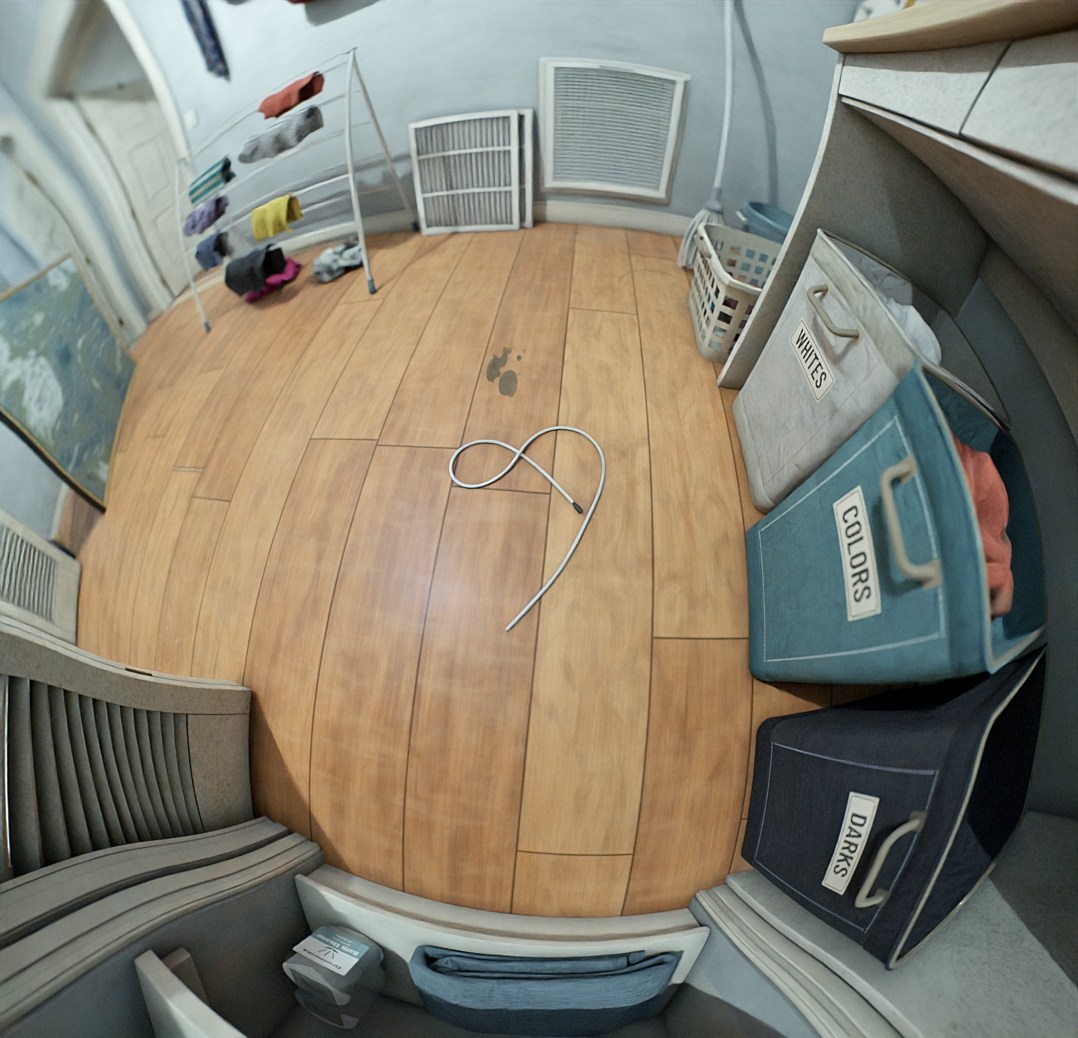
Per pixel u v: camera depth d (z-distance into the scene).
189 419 0.779
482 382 0.782
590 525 0.645
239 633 0.544
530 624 0.575
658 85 0.547
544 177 0.977
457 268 0.998
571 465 0.694
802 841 0.267
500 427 0.730
